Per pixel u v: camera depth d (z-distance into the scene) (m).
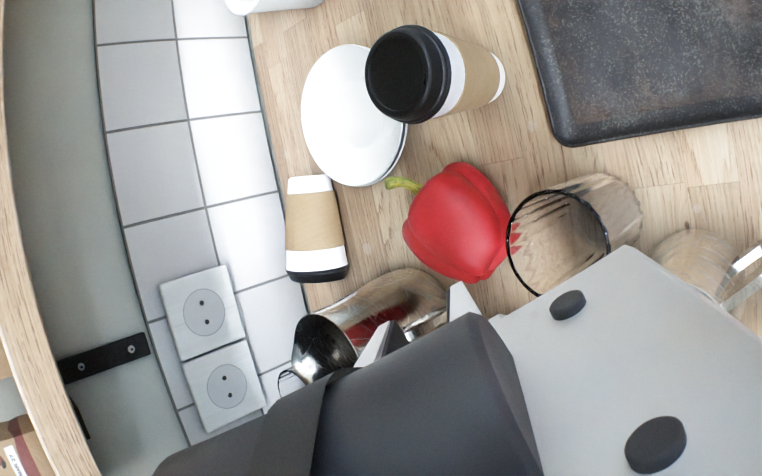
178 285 0.488
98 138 0.449
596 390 0.051
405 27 0.302
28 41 0.385
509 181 0.389
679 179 0.292
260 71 0.577
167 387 0.476
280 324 0.586
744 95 0.241
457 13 0.381
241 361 0.532
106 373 0.435
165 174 0.497
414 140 0.445
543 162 0.364
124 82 0.464
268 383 0.565
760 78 0.229
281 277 0.593
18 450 0.245
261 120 0.589
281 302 0.590
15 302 0.211
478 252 0.350
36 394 0.212
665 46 0.272
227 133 0.555
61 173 0.418
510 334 0.079
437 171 0.435
